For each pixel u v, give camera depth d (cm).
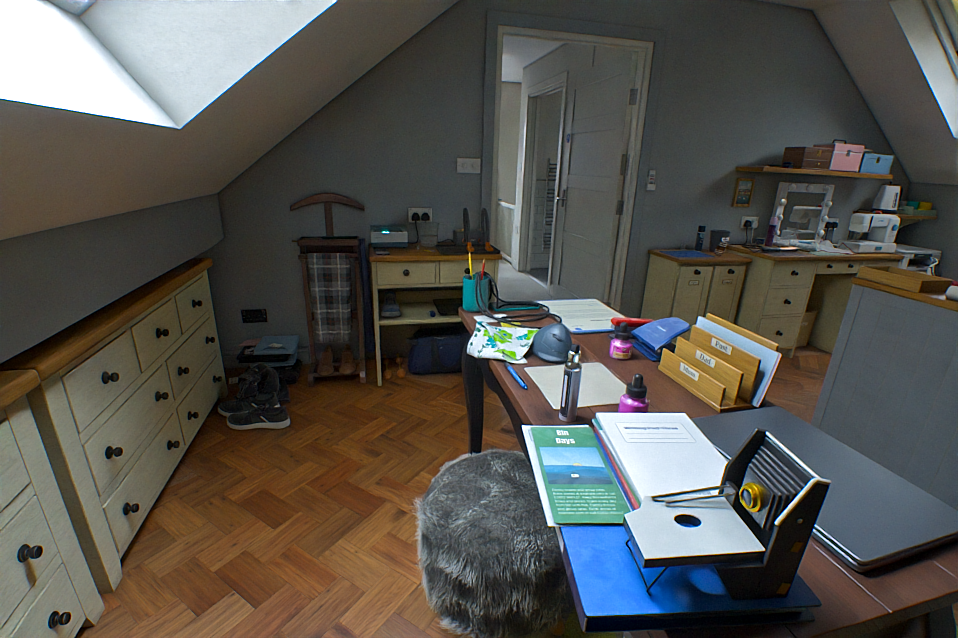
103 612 126.5
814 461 66.7
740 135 309.6
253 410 220.3
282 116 198.4
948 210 331.9
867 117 327.3
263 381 243.7
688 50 282.2
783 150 320.9
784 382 286.1
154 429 166.6
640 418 71.8
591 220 353.6
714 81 292.7
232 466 193.1
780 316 309.6
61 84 77.2
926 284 156.6
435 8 221.6
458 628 115.2
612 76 310.7
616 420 71.0
